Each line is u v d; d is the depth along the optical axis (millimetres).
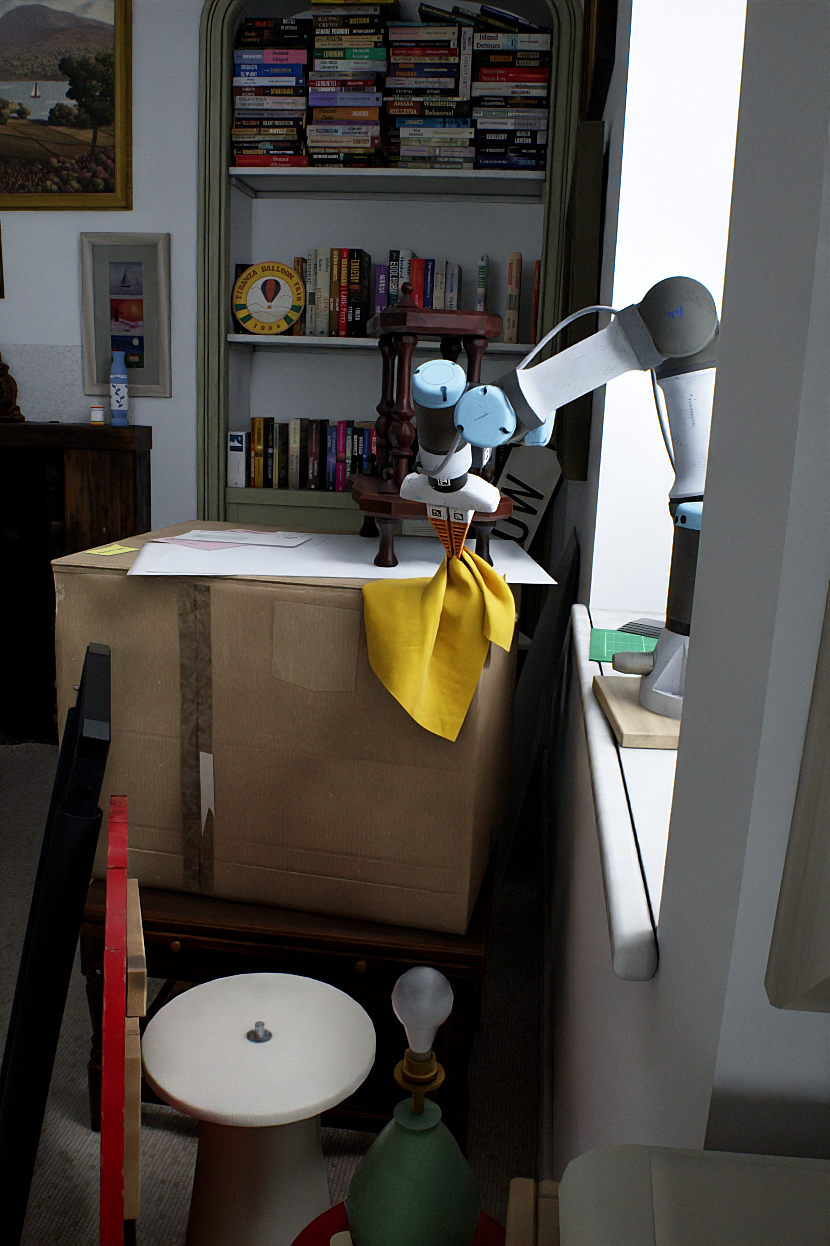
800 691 396
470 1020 1510
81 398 3172
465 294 3249
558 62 2788
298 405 3394
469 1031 1523
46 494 3194
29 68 2951
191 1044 1186
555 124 2825
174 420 3151
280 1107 1087
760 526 427
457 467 1244
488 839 1707
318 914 1556
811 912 391
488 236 3201
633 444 1525
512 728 1964
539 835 2854
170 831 1582
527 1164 1617
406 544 1801
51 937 1148
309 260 3057
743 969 425
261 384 3393
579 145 1797
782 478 394
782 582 388
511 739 1963
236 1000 1277
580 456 1915
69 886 1140
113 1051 883
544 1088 1636
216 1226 1188
